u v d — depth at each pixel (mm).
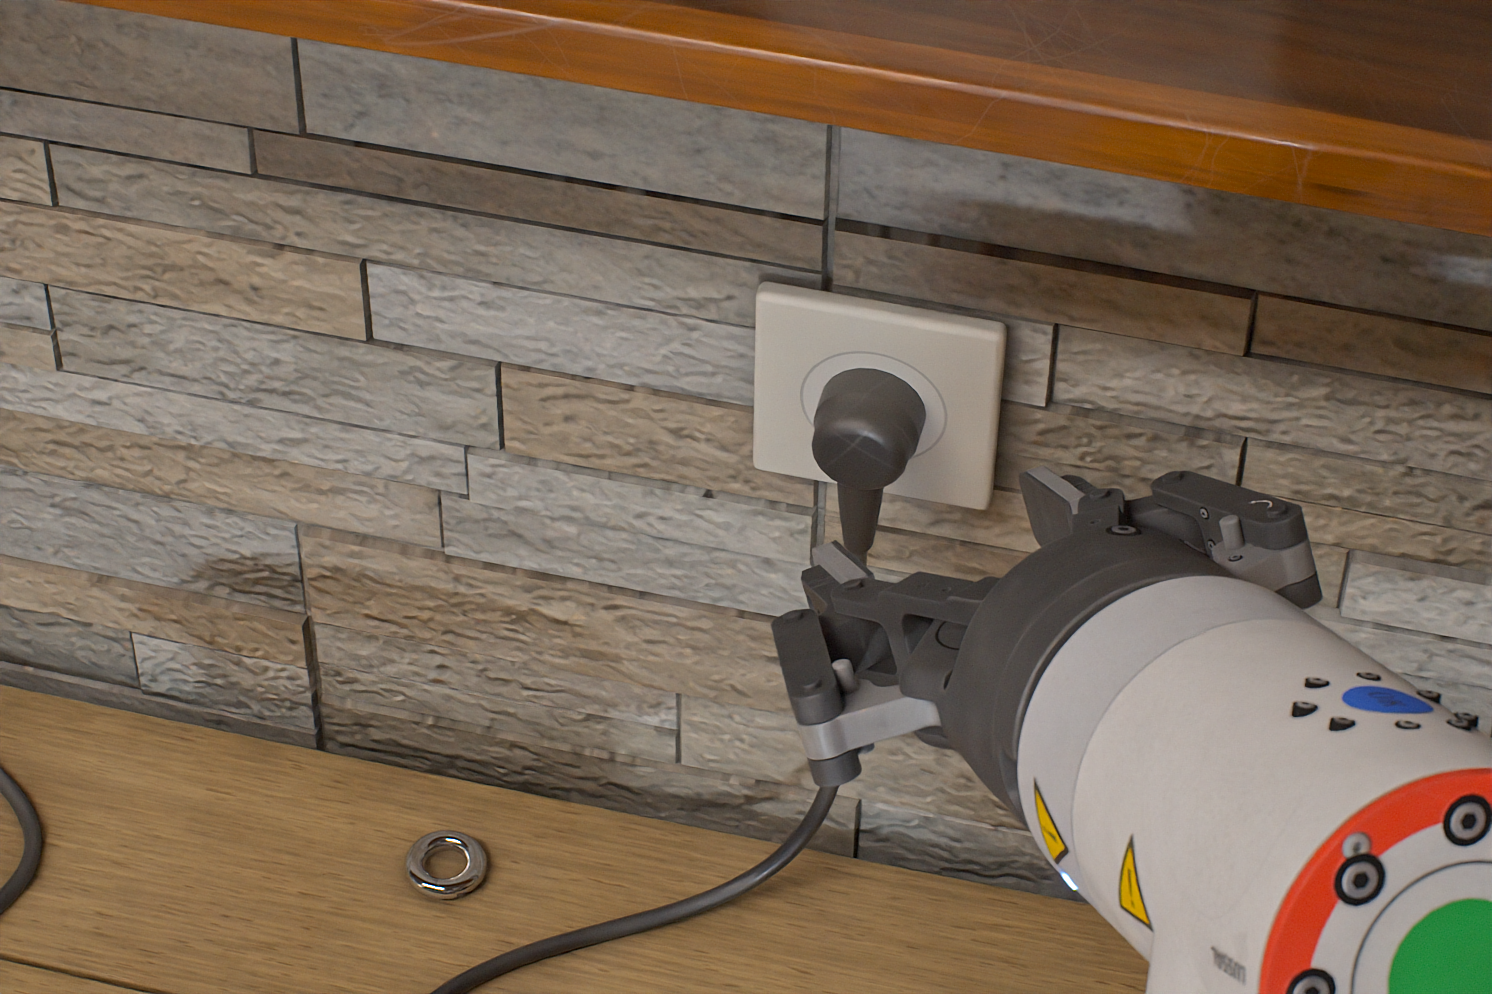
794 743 1336
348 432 1270
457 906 1328
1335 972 636
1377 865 632
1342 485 1170
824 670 838
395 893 1332
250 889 1332
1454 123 819
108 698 1417
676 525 1258
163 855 1343
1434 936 639
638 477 1251
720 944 1317
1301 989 634
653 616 1300
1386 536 1184
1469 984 644
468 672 1352
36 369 1289
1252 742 674
